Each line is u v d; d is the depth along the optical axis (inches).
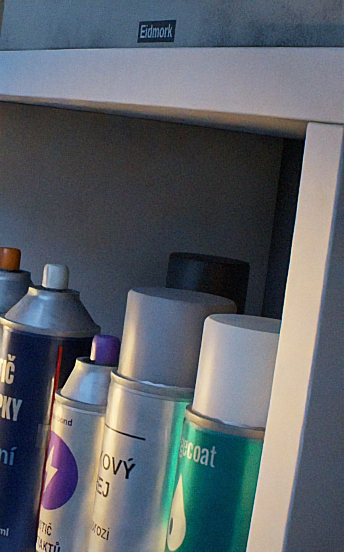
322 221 15.13
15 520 35.03
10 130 40.39
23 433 34.69
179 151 42.08
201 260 37.85
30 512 34.95
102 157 41.39
